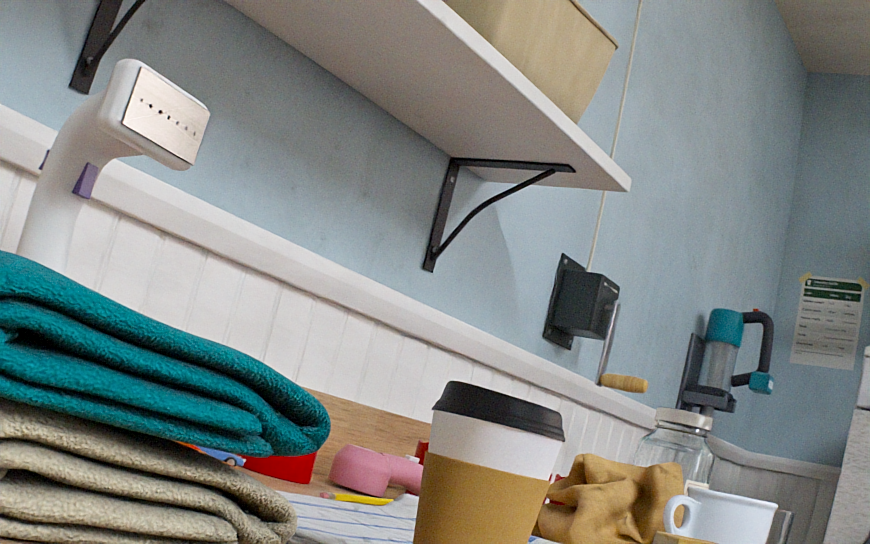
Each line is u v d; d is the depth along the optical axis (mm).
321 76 1152
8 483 325
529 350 1625
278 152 1109
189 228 994
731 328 2217
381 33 998
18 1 806
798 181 2940
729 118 2356
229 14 1022
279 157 1111
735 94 2384
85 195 702
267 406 426
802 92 2971
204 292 1040
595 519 896
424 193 1343
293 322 1159
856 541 1764
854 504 1791
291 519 458
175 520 386
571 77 1206
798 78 2918
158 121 676
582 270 1738
